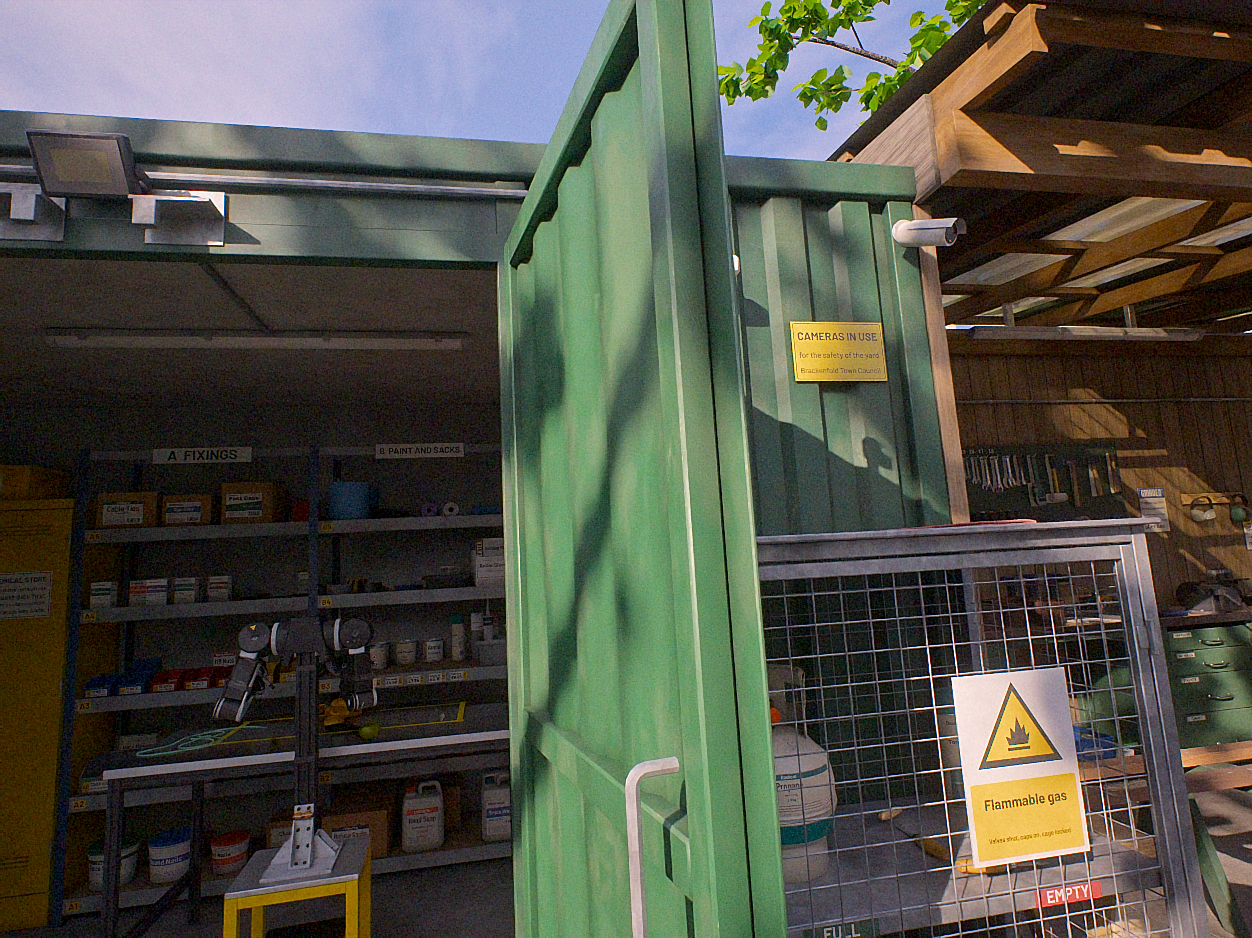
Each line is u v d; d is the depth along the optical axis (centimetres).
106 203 152.2
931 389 183.1
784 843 121.3
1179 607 421.3
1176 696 368.8
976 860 111.2
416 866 308.8
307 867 210.1
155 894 289.0
